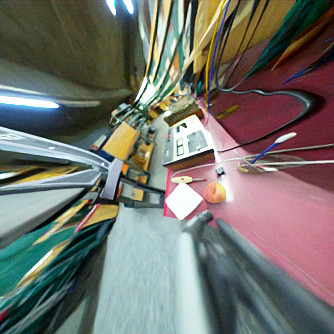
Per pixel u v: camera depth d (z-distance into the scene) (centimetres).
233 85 43.2
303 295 5.5
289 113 22.5
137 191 182.2
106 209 209.9
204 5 42.7
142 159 208.1
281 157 18.5
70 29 184.0
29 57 164.1
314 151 17.6
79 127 254.7
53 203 14.1
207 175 29.4
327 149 17.4
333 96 21.2
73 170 204.5
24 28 157.1
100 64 230.6
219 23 29.6
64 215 184.8
